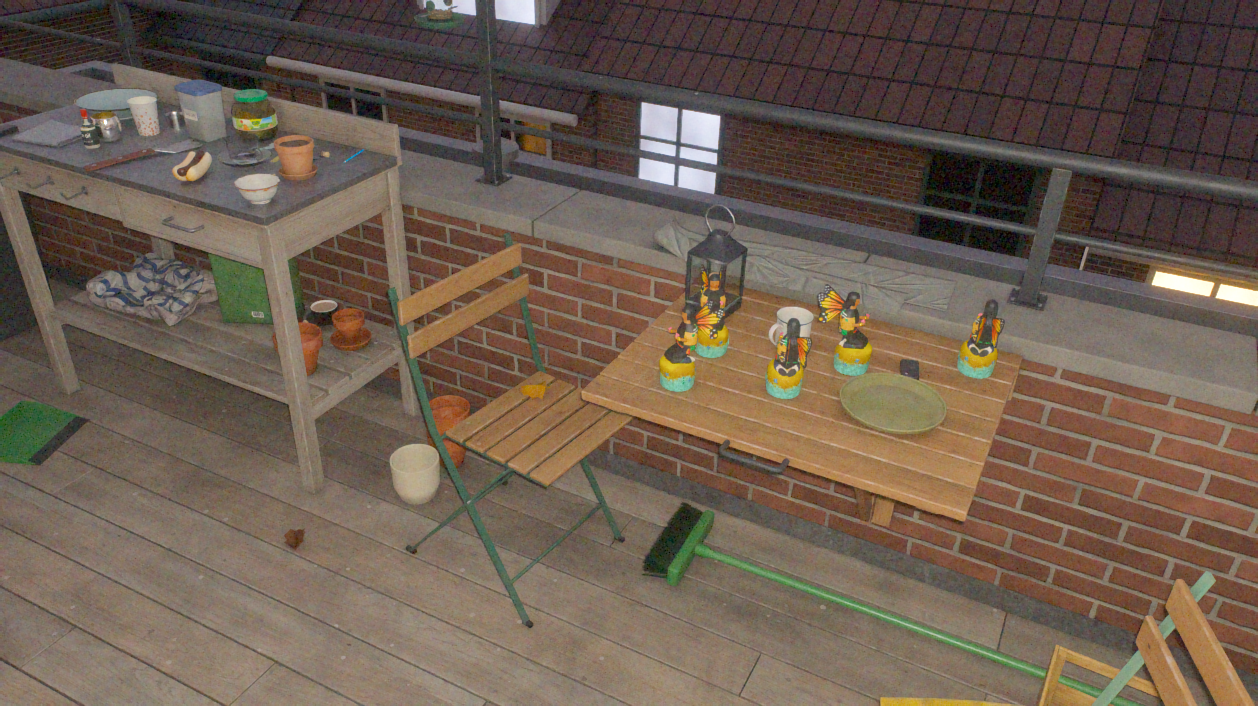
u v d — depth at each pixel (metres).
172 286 3.236
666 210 2.736
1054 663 2.150
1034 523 2.373
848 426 1.935
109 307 3.123
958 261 4.158
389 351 2.996
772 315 2.307
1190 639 1.447
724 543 2.714
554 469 2.231
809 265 2.446
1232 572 2.198
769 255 2.493
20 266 3.043
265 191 2.418
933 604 2.537
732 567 2.633
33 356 3.471
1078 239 2.191
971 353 2.072
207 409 3.214
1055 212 2.178
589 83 2.585
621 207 2.747
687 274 2.265
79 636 2.389
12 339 3.566
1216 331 2.204
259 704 2.227
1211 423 2.073
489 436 2.334
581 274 2.688
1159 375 2.054
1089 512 2.293
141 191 2.559
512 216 2.681
